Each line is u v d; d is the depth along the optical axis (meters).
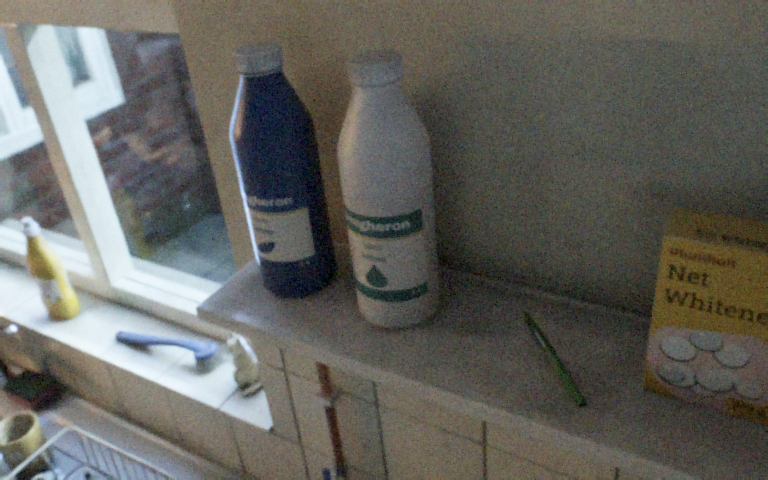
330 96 0.714
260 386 1.172
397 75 0.560
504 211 0.669
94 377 1.379
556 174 0.620
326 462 1.065
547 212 0.644
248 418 1.122
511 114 0.614
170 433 1.318
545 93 0.588
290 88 0.642
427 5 0.605
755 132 0.515
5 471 1.314
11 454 1.254
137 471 1.279
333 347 0.650
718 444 0.509
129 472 1.279
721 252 0.471
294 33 0.698
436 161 0.683
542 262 0.675
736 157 0.531
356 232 0.619
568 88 0.575
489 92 0.615
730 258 0.469
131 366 1.266
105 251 1.404
